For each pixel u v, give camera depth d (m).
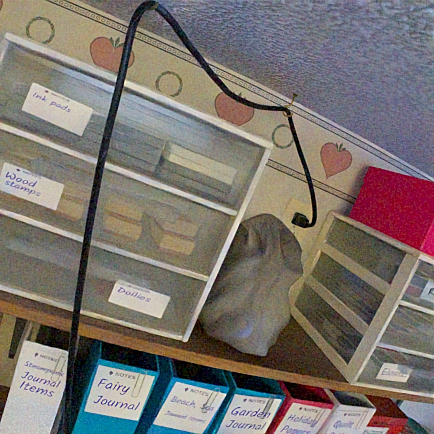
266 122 0.755
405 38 0.307
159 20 0.565
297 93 0.682
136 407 0.516
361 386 0.607
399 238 0.647
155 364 0.538
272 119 0.757
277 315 0.555
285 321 0.564
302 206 0.814
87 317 0.479
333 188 0.827
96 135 0.449
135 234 0.498
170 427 0.536
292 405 0.583
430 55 0.315
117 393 0.504
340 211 0.847
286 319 0.565
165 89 0.693
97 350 0.526
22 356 0.456
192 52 0.455
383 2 0.268
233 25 0.463
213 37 0.549
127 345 0.483
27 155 0.508
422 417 1.119
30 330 0.488
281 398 0.579
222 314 0.552
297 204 0.810
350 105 0.605
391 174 0.711
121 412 0.513
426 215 0.609
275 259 0.557
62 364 0.471
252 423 0.576
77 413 0.514
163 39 0.670
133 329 0.500
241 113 0.739
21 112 0.419
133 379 0.504
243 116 0.741
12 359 0.744
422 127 0.538
